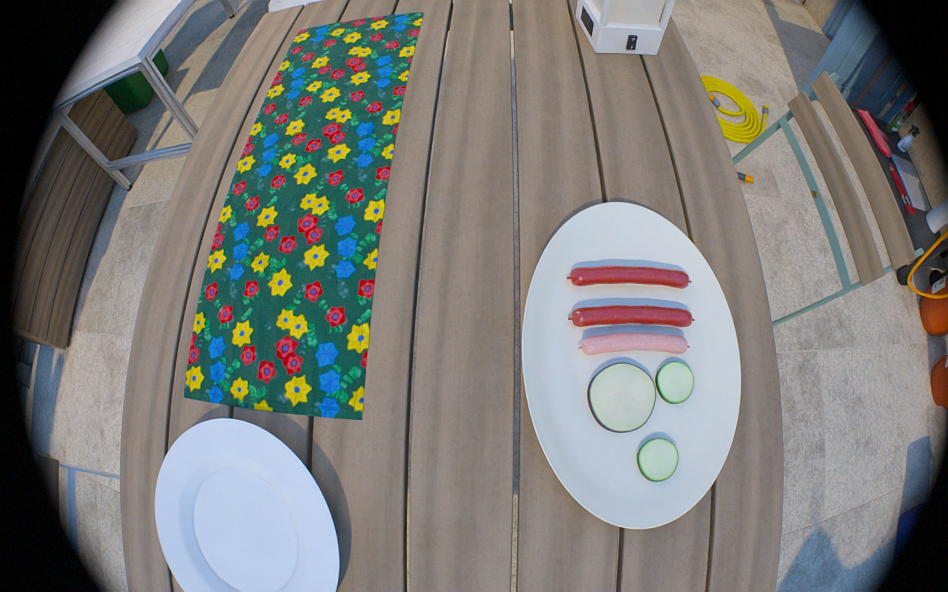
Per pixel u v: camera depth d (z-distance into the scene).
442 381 0.449
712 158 0.546
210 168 0.555
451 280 0.485
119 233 1.392
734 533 0.383
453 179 0.530
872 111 1.609
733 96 1.555
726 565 0.371
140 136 1.595
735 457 0.413
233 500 0.395
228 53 1.759
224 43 1.805
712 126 0.568
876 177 0.469
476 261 0.493
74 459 1.051
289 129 0.570
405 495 0.418
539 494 0.409
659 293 0.472
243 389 0.444
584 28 0.629
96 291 1.300
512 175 0.532
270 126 0.575
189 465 0.393
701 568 0.372
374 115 0.571
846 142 0.522
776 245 1.325
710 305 0.453
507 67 0.602
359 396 0.443
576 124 0.561
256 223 0.516
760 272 0.487
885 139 1.331
